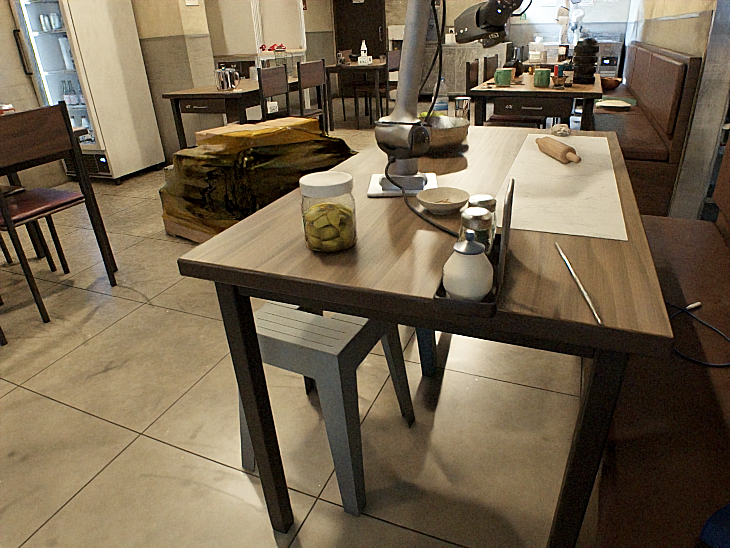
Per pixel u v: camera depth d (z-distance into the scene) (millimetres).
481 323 587
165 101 4015
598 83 2770
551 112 2523
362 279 655
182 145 3454
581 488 689
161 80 3934
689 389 810
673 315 1012
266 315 1113
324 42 7767
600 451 647
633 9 5761
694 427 732
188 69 3785
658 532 580
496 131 1540
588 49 2665
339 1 7692
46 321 1955
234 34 4419
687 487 635
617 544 571
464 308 555
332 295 656
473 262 550
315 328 1056
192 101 3211
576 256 692
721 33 2001
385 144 995
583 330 539
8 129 1677
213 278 731
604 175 1050
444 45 6882
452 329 660
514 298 593
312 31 7383
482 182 1038
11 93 3499
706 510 601
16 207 1913
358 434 1077
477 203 660
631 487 643
